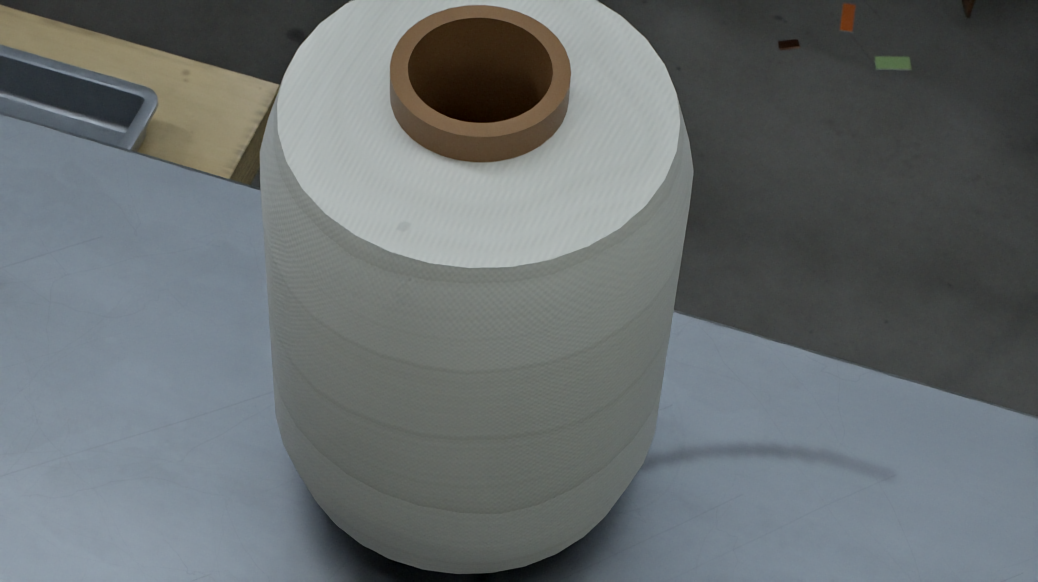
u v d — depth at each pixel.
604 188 0.401
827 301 2.636
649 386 0.445
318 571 0.481
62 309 0.516
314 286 0.410
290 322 0.428
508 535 0.453
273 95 1.628
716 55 2.833
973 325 2.622
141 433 0.498
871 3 2.883
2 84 1.616
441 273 0.395
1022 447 0.500
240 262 0.523
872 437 0.501
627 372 0.430
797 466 0.497
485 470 0.435
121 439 0.498
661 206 0.406
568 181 0.401
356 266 0.400
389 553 0.467
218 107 1.621
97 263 0.523
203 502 0.489
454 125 0.397
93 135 1.600
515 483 0.439
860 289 2.646
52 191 0.533
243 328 0.514
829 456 0.498
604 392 0.428
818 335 2.611
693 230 2.688
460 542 0.454
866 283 2.651
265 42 2.833
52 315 0.515
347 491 0.453
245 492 0.491
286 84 0.414
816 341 2.606
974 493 0.494
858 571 0.483
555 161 0.402
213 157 1.597
